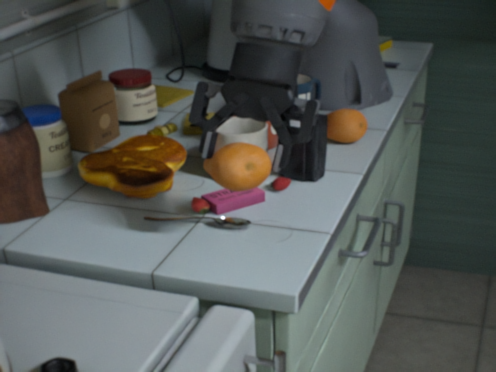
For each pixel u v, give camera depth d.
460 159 1.996
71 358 0.724
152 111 1.324
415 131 1.831
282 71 0.821
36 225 0.985
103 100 1.197
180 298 0.821
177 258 0.901
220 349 0.741
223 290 0.851
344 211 1.011
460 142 1.969
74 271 0.910
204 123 0.866
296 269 0.872
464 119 1.930
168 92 1.467
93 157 1.084
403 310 2.020
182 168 1.149
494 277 2.158
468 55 1.833
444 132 1.968
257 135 1.051
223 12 1.486
